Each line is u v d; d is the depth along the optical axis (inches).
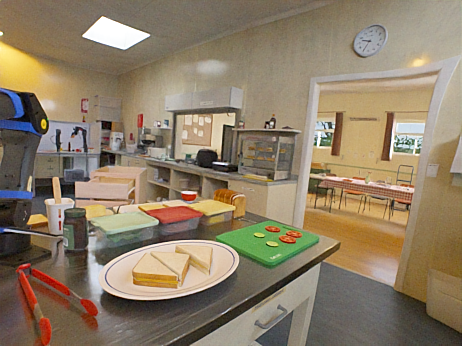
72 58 212.48
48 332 15.09
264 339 61.43
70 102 232.82
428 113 80.43
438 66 79.11
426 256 82.70
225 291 22.74
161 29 146.76
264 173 110.42
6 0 145.92
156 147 192.93
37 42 188.36
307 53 111.23
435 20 81.02
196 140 254.55
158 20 134.81
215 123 270.46
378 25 88.70
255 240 34.75
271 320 28.66
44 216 36.06
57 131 175.02
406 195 162.92
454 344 69.76
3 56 200.85
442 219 79.48
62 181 194.05
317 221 176.88
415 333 68.96
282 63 120.71
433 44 80.60
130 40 175.85
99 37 168.90
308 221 174.88
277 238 36.30
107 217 32.84
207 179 132.61
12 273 22.39
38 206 151.67
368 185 180.65
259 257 29.47
